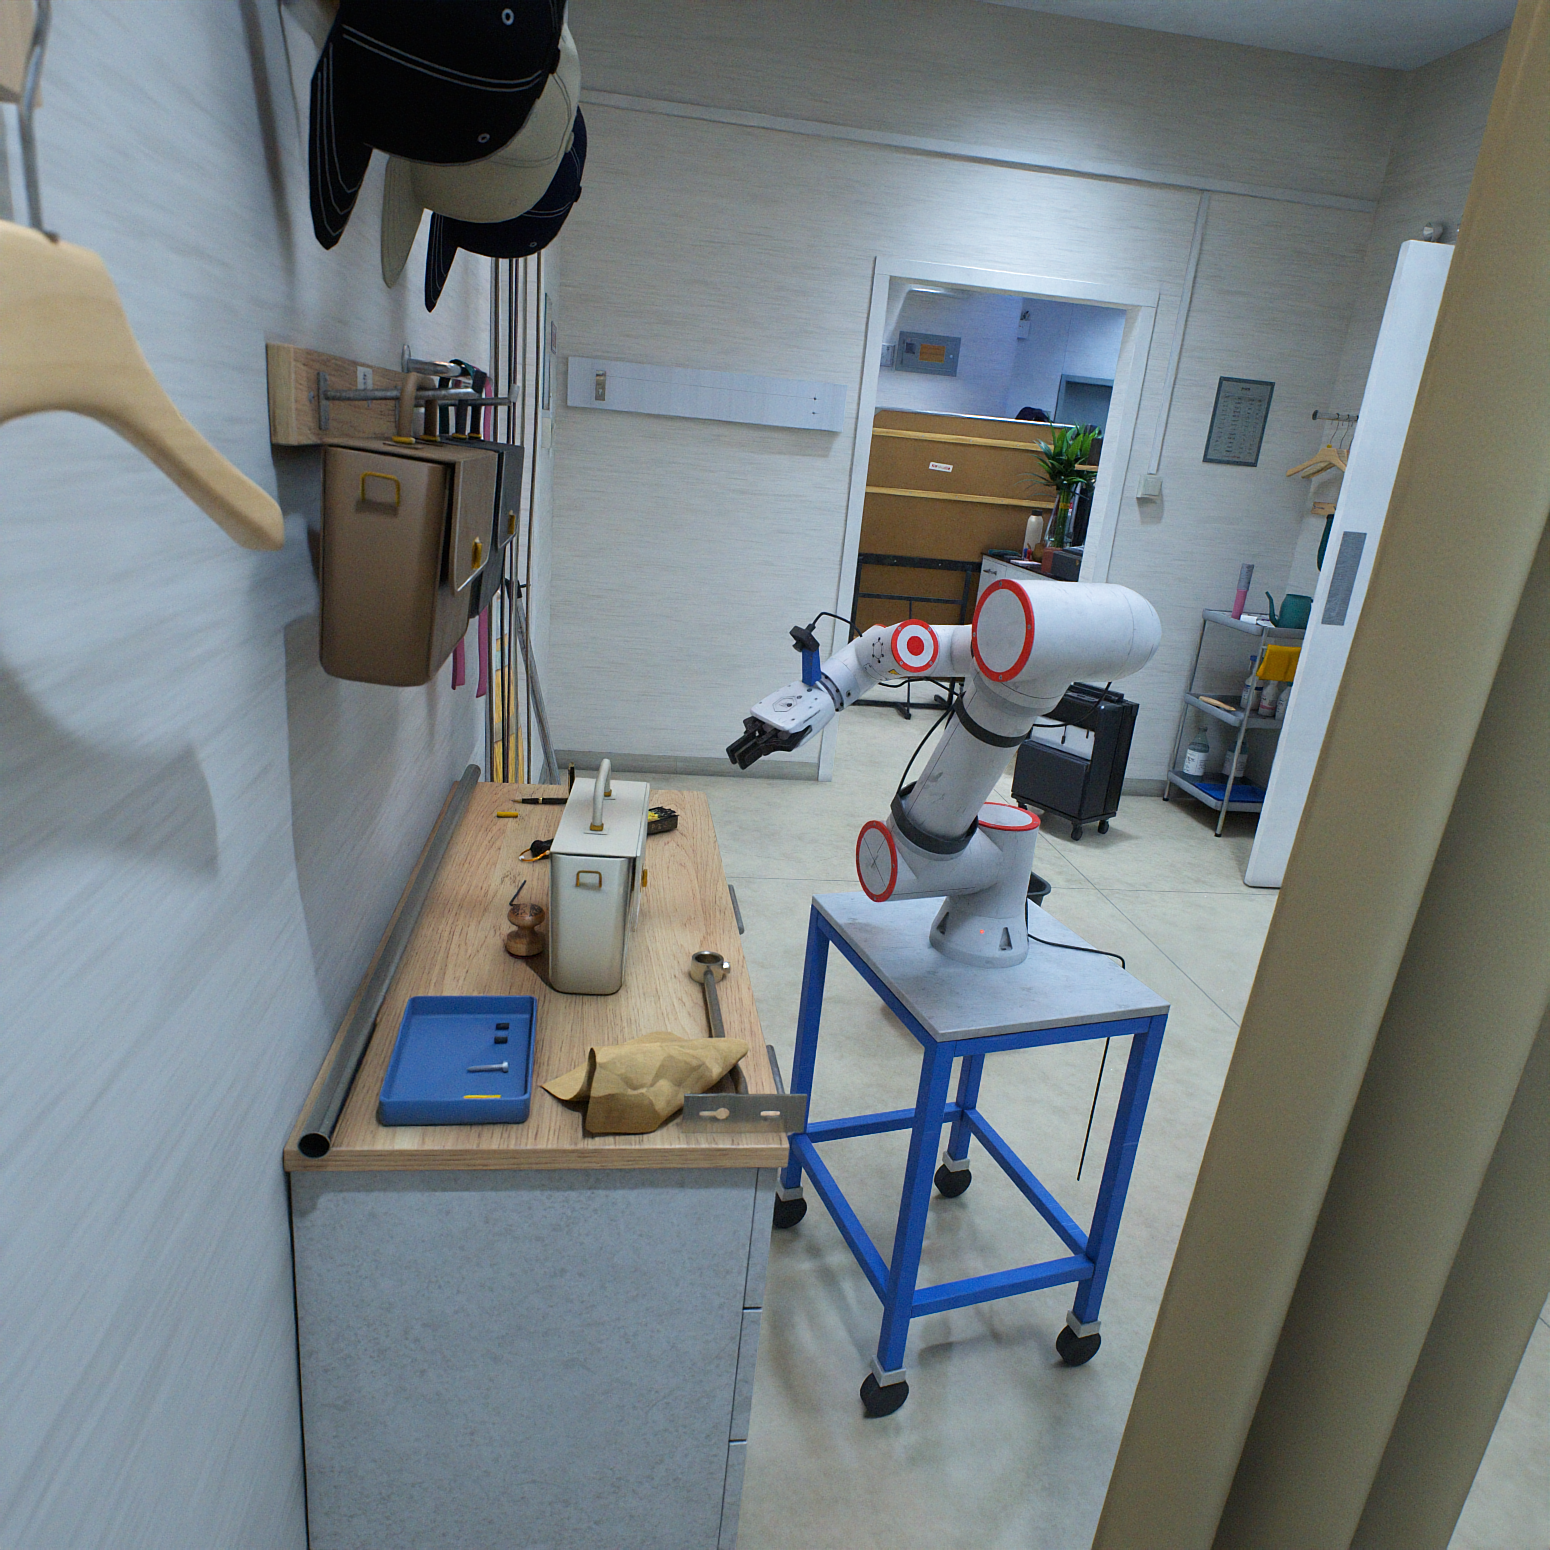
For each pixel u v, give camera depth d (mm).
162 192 540
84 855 491
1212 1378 829
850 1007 2717
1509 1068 701
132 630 529
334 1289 883
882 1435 1544
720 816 3994
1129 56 3818
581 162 1058
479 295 1730
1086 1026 1457
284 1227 850
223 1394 721
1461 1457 810
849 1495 1451
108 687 507
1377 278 4071
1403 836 666
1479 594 618
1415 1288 765
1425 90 3869
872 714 5757
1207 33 3791
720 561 4192
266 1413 824
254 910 738
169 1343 621
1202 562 4449
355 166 700
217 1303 701
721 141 3737
